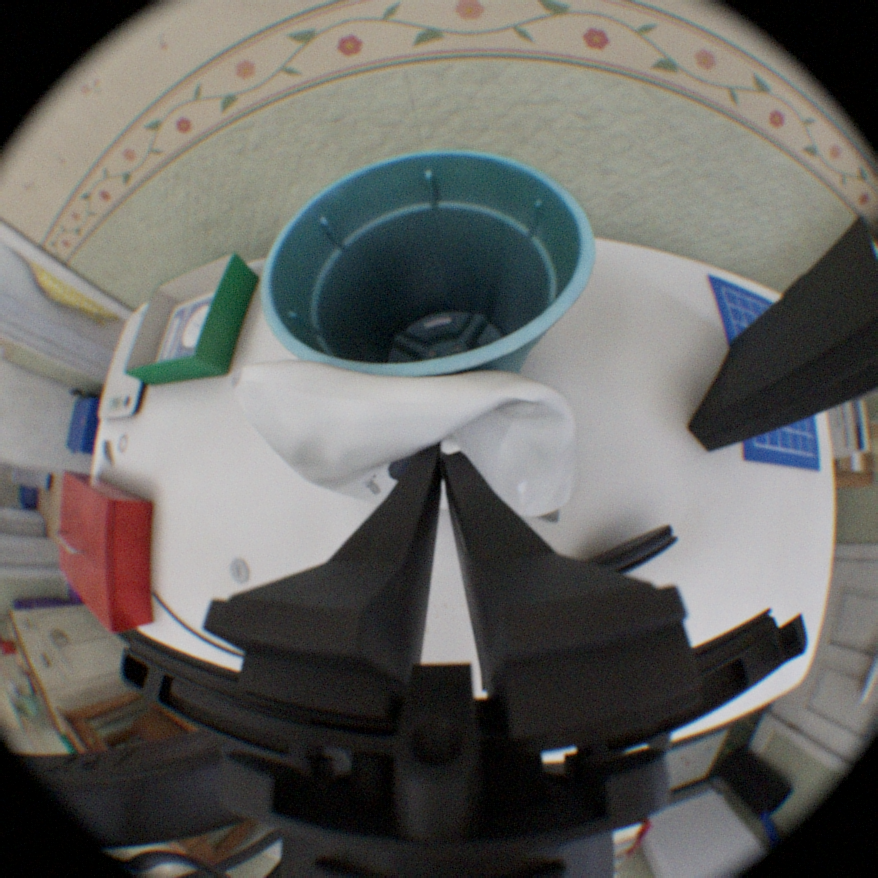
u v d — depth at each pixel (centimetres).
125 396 32.5
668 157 16.9
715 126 10.3
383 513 6.9
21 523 107.5
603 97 13.2
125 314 45.3
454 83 15.0
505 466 11.7
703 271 25.7
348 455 8.8
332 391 8.5
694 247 27.6
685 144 14.4
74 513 23.5
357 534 6.3
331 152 22.8
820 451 18.9
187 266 37.7
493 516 6.5
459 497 7.2
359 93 15.8
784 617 16.4
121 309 43.0
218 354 28.9
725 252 25.7
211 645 24.4
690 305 25.2
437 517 9.4
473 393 8.3
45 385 75.3
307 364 9.1
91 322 80.2
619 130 16.3
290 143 20.6
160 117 10.6
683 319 25.0
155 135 12.6
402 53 11.7
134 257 31.1
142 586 25.9
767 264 23.2
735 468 21.4
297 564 25.5
